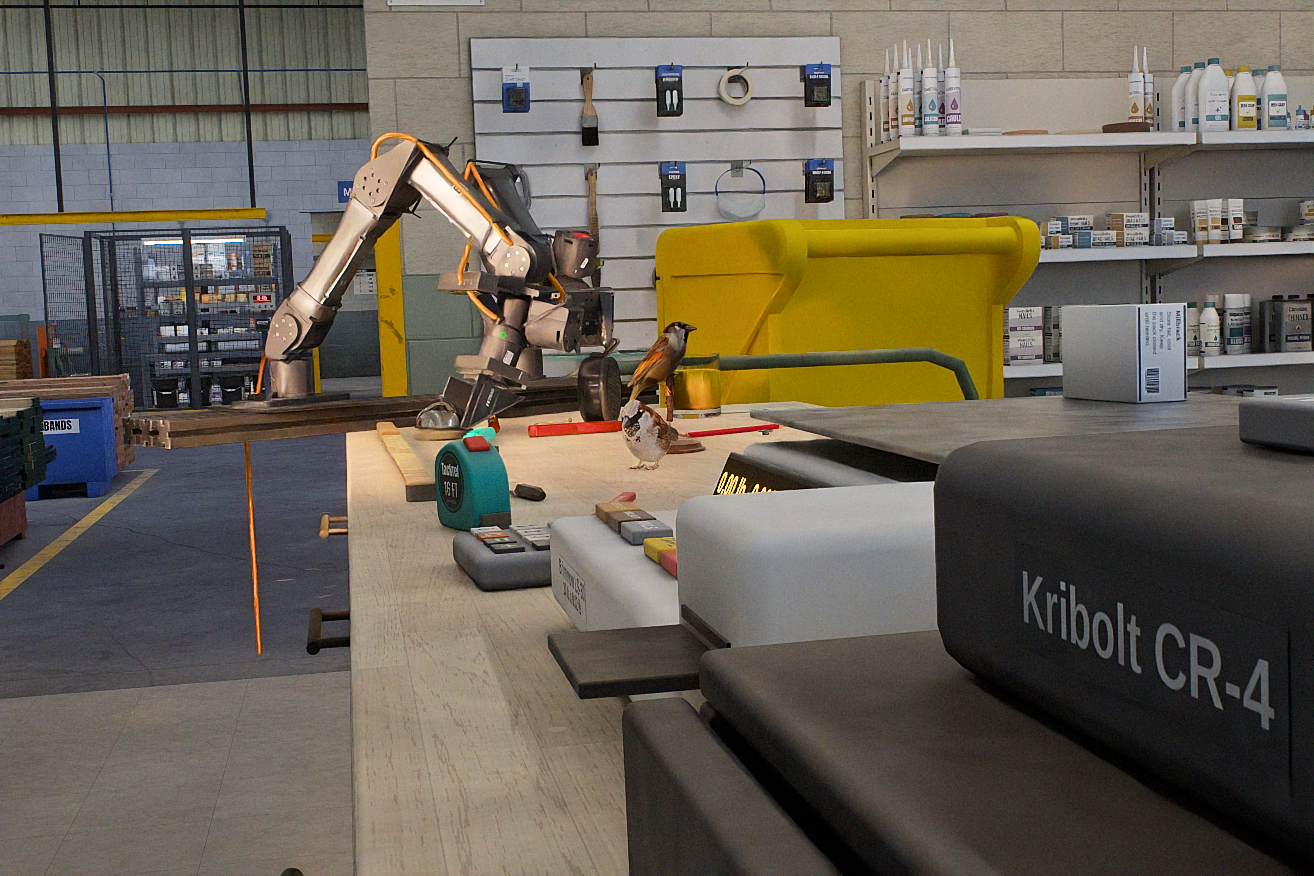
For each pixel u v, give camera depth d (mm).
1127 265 5340
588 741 630
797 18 5103
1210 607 182
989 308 4292
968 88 5181
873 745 229
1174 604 190
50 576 6967
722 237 4072
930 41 5197
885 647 293
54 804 3622
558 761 604
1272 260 5445
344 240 2303
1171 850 182
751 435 2051
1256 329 5453
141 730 4255
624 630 507
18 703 4617
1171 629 191
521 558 980
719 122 5058
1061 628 221
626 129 5001
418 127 4893
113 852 3275
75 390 10729
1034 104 5230
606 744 625
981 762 219
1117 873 175
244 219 21926
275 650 5221
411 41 4869
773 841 214
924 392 4227
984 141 4876
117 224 21601
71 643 5467
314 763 3875
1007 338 5002
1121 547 203
